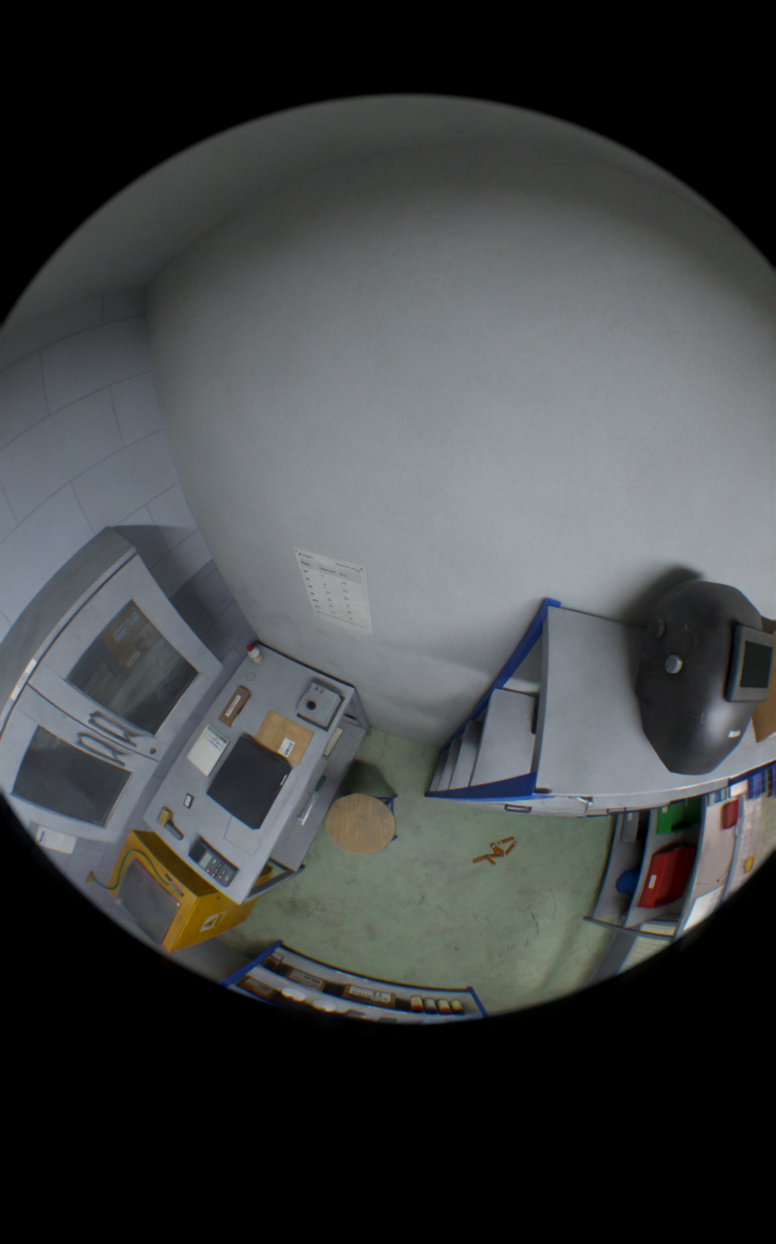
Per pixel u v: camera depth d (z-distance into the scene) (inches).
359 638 33.51
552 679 14.40
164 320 12.54
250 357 14.50
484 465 15.21
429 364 12.41
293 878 30.01
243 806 23.63
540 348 9.92
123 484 19.12
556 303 7.97
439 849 40.46
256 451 20.09
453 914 24.12
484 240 6.67
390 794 52.76
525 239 5.94
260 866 17.54
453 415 13.92
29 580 8.20
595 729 11.46
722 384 5.70
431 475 16.81
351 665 40.53
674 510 11.62
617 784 8.49
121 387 14.25
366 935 18.15
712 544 11.17
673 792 13.77
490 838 41.85
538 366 10.58
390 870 35.57
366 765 58.84
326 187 4.67
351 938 16.75
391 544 21.65
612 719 11.72
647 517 12.80
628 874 18.14
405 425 15.22
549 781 9.62
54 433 8.37
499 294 8.69
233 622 42.90
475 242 6.89
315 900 25.68
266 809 24.68
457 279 8.72
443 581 22.27
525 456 13.96
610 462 12.07
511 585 20.11
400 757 61.13
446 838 42.90
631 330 7.11
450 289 9.22
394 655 33.29
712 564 11.83
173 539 28.32
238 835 20.80
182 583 31.01
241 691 40.08
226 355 14.67
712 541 11.07
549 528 16.13
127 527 20.97
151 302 10.83
